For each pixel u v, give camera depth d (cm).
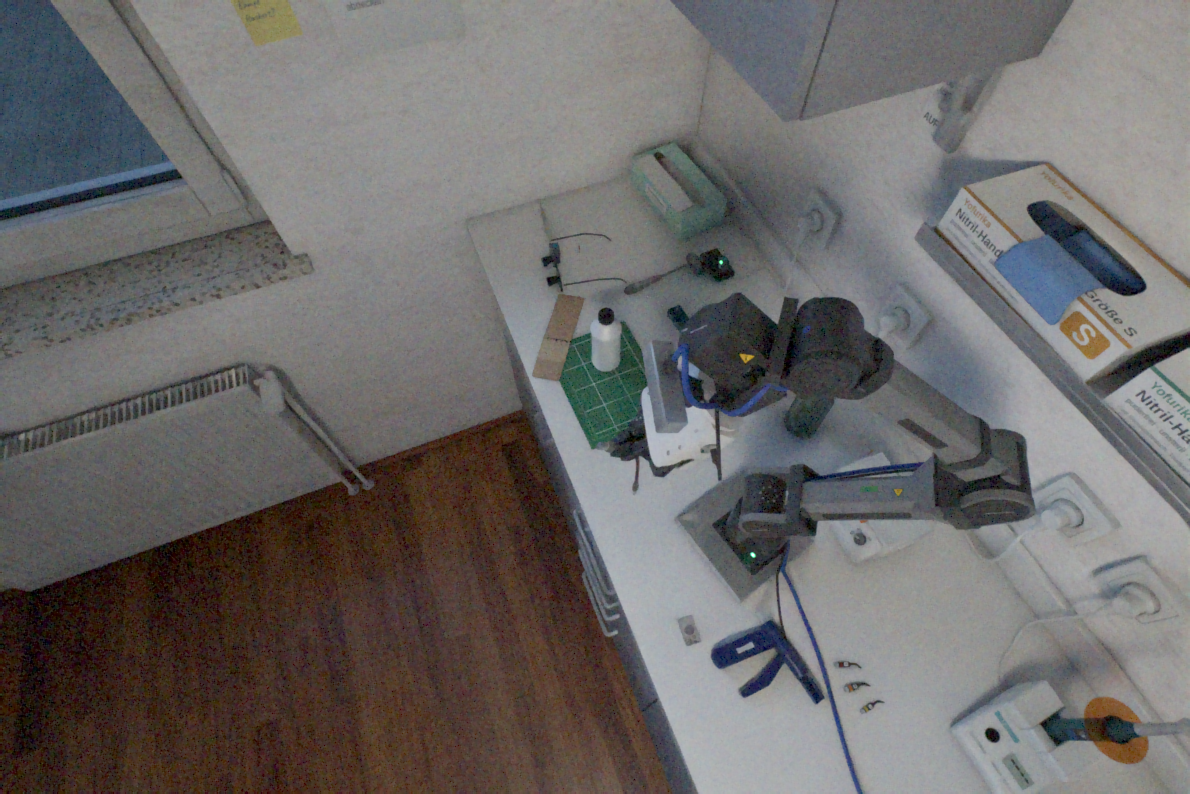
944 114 74.2
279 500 173.9
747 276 120.8
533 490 192.5
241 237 122.5
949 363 87.4
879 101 83.4
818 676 81.7
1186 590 65.8
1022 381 76.7
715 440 58.2
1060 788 74.9
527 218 129.7
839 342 46.3
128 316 112.2
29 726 157.1
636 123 126.9
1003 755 74.1
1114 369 55.6
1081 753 71.6
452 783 150.5
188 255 119.8
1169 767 73.4
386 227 123.3
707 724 78.6
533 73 108.8
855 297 102.5
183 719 158.0
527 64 107.0
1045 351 57.6
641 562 90.0
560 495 164.5
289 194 109.2
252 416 140.0
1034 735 72.7
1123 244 57.5
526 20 100.7
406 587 176.2
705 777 75.5
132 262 118.8
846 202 96.7
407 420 183.5
